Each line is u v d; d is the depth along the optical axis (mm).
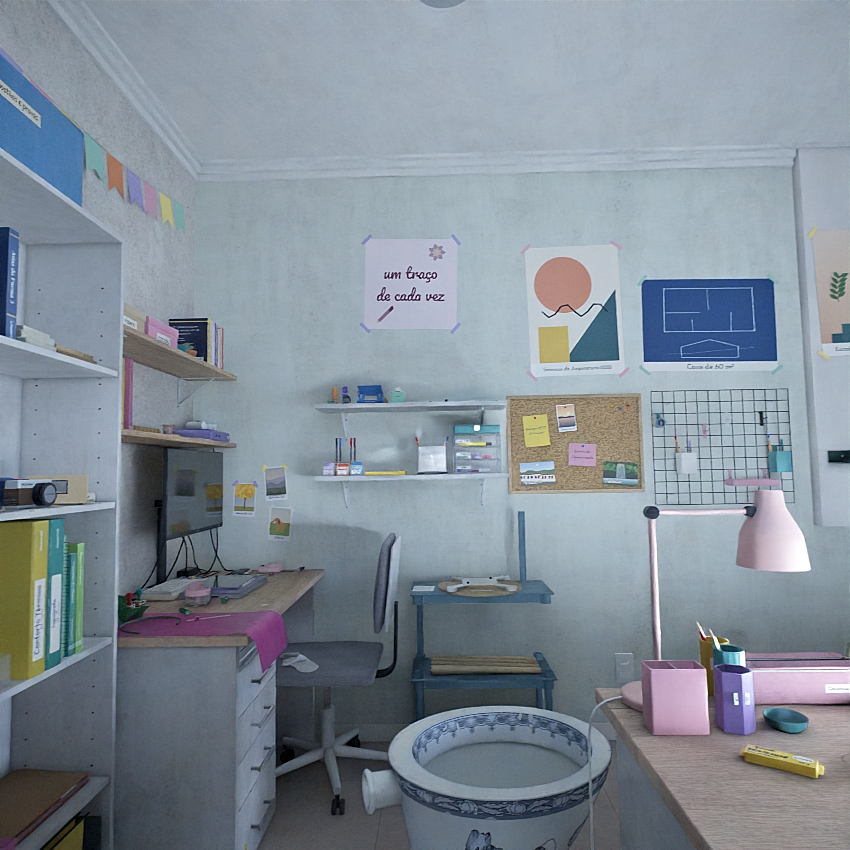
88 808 1484
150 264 2331
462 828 1107
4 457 1498
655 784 819
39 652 1235
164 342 2043
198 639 1571
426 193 2758
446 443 2626
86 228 1491
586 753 1307
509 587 2297
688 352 2678
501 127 2507
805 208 2653
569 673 2590
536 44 2020
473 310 2714
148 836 1567
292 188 2774
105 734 1496
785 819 704
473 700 2591
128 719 1590
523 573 2514
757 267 2699
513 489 2644
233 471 2686
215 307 2741
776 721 932
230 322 2735
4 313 1209
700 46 2042
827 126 2540
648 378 2674
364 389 2524
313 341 2720
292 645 2435
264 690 1879
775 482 2528
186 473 2215
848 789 766
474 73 2162
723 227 2716
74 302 1577
